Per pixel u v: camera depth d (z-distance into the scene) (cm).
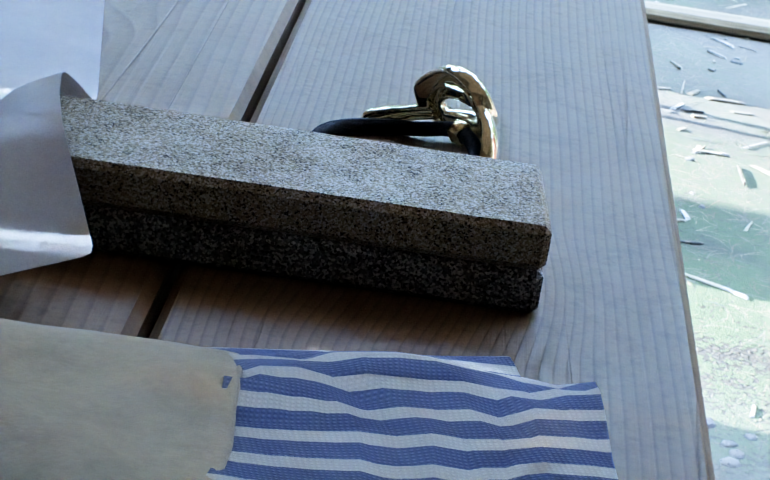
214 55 68.2
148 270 50.8
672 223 59.9
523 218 51.3
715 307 276.9
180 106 62.8
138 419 38.8
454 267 51.3
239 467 37.5
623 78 73.0
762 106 369.8
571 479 38.8
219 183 50.6
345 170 52.5
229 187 50.6
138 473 36.2
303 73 67.8
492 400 42.2
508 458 39.6
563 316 52.1
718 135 349.4
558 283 54.1
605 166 63.7
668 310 53.5
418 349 48.9
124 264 50.9
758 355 263.8
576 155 64.2
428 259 51.3
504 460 39.6
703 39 407.3
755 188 326.3
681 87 373.0
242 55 68.7
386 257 51.2
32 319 47.2
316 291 51.2
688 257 292.9
